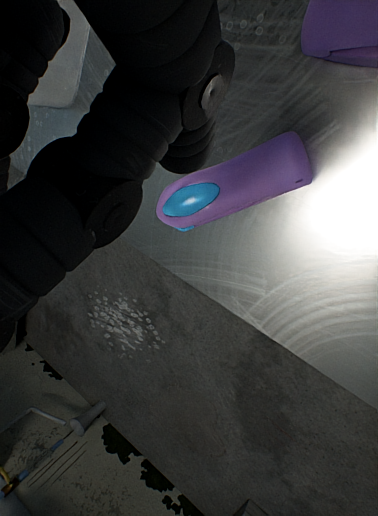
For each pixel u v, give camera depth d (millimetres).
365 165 204
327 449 1171
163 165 80
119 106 52
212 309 1277
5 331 53
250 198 212
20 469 1568
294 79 213
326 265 234
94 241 59
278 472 1323
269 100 224
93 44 290
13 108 69
